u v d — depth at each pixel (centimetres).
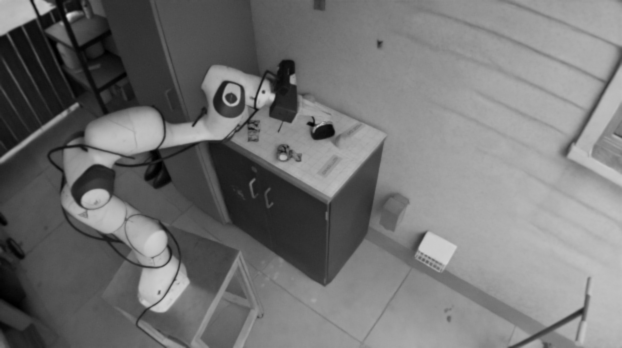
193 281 128.9
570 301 143.6
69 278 203.1
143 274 119.8
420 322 186.5
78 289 198.4
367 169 157.3
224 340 181.8
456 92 121.7
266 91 96.7
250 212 192.2
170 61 135.1
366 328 185.7
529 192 125.9
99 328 182.4
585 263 125.5
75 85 316.5
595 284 127.6
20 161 277.7
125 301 122.5
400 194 177.3
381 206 192.9
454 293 196.9
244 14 154.9
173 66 137.3
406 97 137.6
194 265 133.4
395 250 211.0
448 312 189.4
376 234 213.0
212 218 235.8
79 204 71.9
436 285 200.9
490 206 144.0
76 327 181.5
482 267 170.1
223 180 187.7
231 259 135.2
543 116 104.3
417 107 137.1
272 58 171.1
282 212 166.1
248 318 176.9
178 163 203.2
